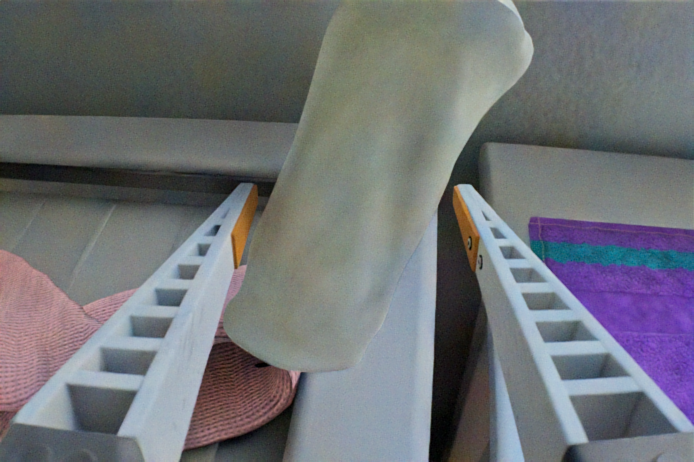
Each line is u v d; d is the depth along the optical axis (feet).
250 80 1.382
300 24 1.265
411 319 0.750
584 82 1.255
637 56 1.187
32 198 1.101
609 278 0.996
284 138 1.049
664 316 0.924
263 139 1.049
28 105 1.520
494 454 0.802
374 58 0.473
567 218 1.132
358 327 0.515
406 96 0.466
